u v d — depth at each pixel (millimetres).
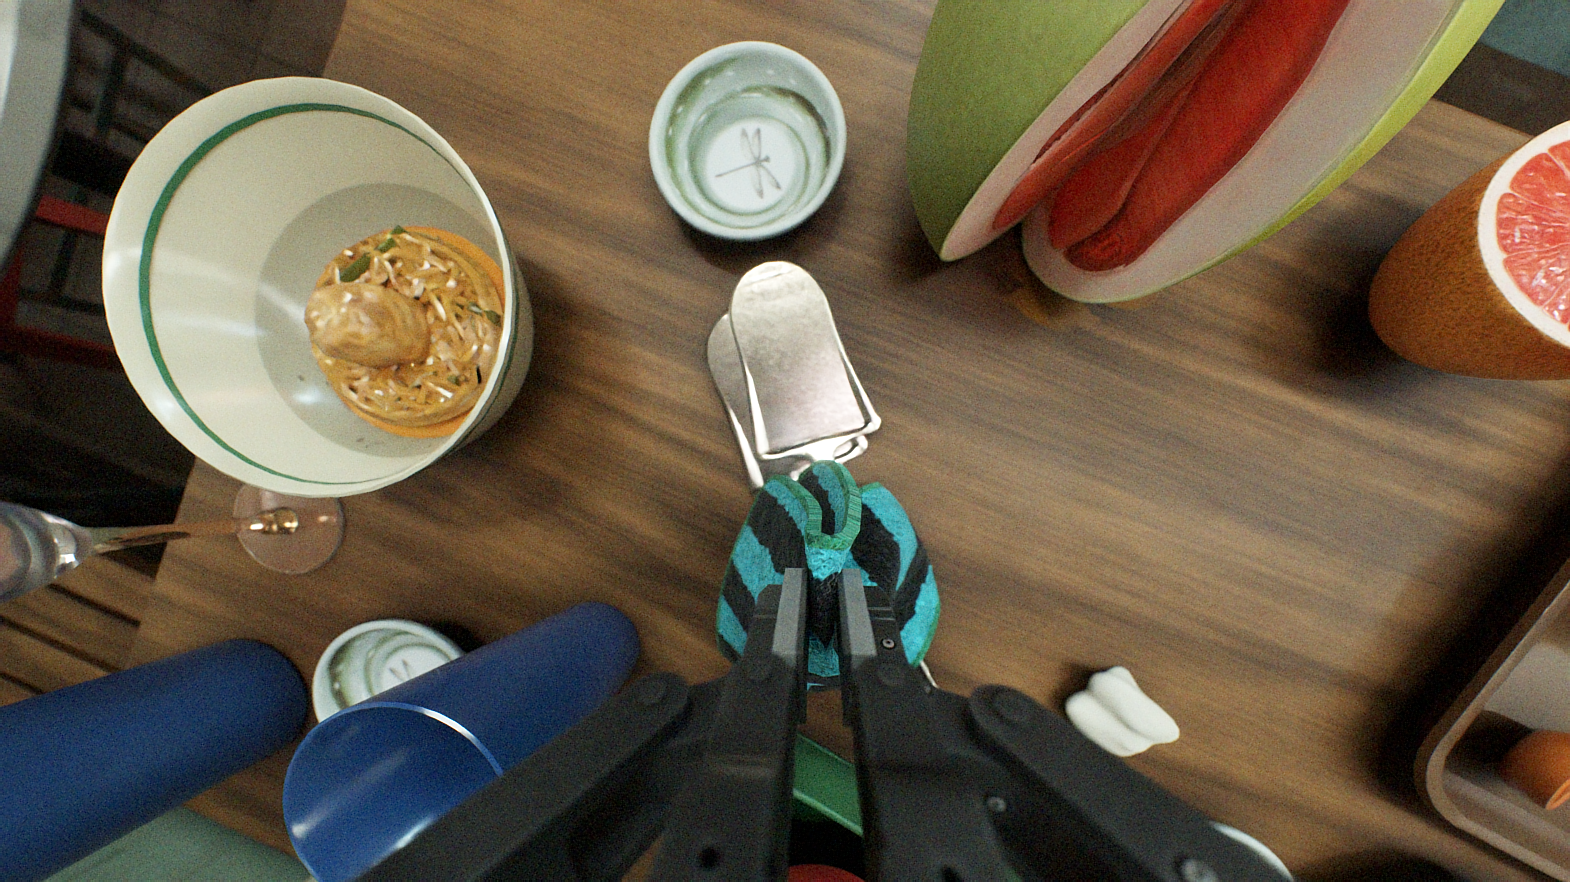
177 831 574
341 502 227
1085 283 171
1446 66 89
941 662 215
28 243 1027
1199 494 202
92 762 164
